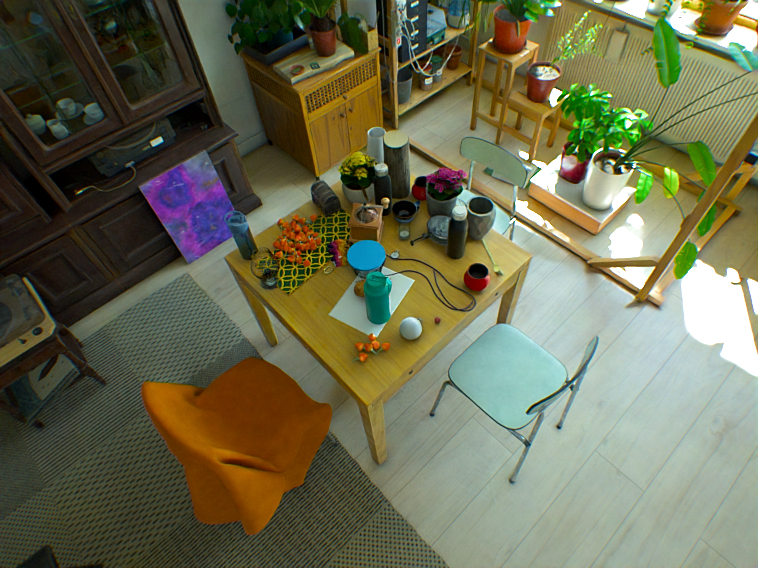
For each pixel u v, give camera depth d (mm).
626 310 2645
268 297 1898
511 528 2057
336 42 2973
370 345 1718
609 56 3180
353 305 1856
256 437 1853
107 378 2552
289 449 1866
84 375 2393
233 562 2029
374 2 3580
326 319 1827
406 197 2179
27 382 2314
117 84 2288
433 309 1829
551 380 1938
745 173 2849
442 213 2050
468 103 3789
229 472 1556
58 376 2267
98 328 2743
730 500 2079
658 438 2243
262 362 2054
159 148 2661
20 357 2060
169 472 2255
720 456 2184
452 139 3547
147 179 2580
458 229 1816
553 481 2157
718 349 2486
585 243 2928
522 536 2038
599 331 2579
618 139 2633
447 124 3651
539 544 2018
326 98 2970
